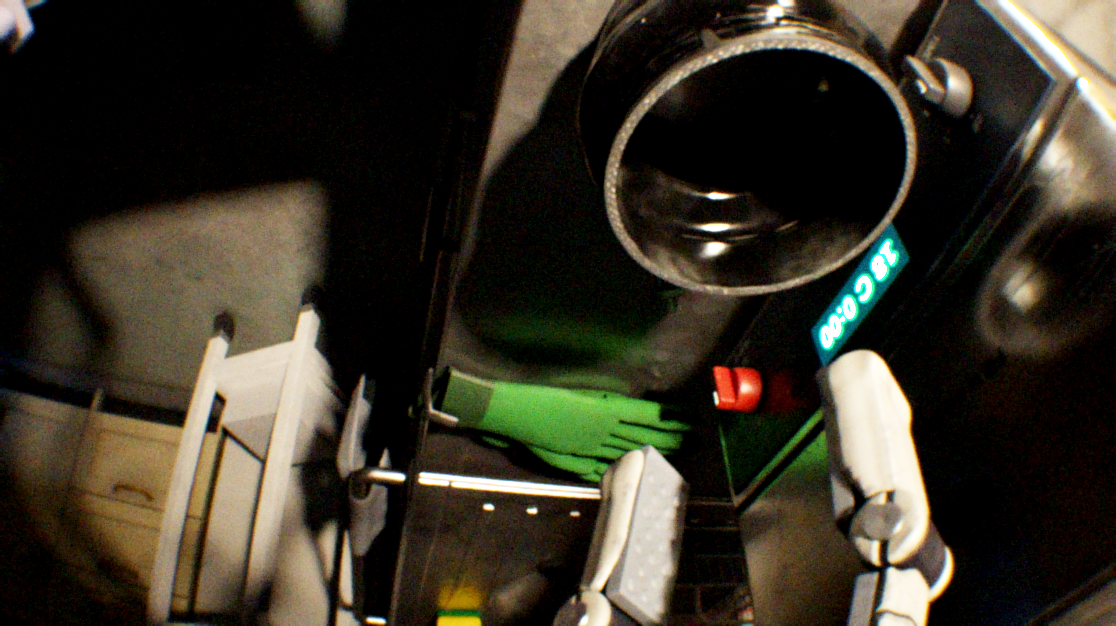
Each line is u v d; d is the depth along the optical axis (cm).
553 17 30.9
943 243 27.7
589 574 12.5
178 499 140.2
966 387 25.5
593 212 40.3
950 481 25.5
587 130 26.7
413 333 186.9
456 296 45.2
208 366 164.5
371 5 116.4
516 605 93.7
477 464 61.6
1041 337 21.5
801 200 31.8
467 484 65.0
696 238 32.4
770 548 38.8
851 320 34.2
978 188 25.5
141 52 115.7
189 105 127.8
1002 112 23.8
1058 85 20.3
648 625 12.2
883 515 8.9
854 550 8.9
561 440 52.1
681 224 32.5
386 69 127.2
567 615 11.8
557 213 40.2
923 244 29.1
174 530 135.8
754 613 39.1
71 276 161.7
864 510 9.2
